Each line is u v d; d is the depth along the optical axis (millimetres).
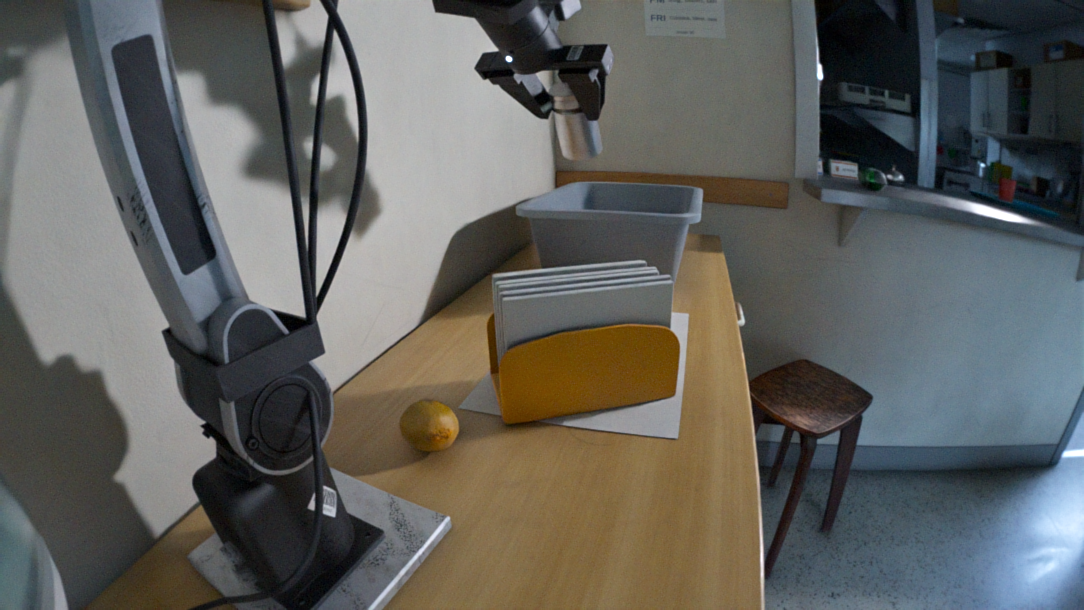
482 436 415
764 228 1151
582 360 420
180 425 303
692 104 1098
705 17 997
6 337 156
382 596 237
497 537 301
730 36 997
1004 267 904
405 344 600
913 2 1680
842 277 1117
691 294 733
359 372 549
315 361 472
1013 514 861
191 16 256
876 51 2372
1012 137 2714
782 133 1046
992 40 2912
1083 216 784
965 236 935
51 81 161
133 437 256
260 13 324
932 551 875
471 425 431
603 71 405
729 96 1058
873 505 1110
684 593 244
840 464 986
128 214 149
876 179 904
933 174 1984
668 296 426
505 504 332
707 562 264
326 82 202
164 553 245
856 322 1142
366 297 554
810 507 1169
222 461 217
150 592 208
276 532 214
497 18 351
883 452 1223
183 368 203
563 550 288
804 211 1097
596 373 428
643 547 285
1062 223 793
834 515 1036
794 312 1198
